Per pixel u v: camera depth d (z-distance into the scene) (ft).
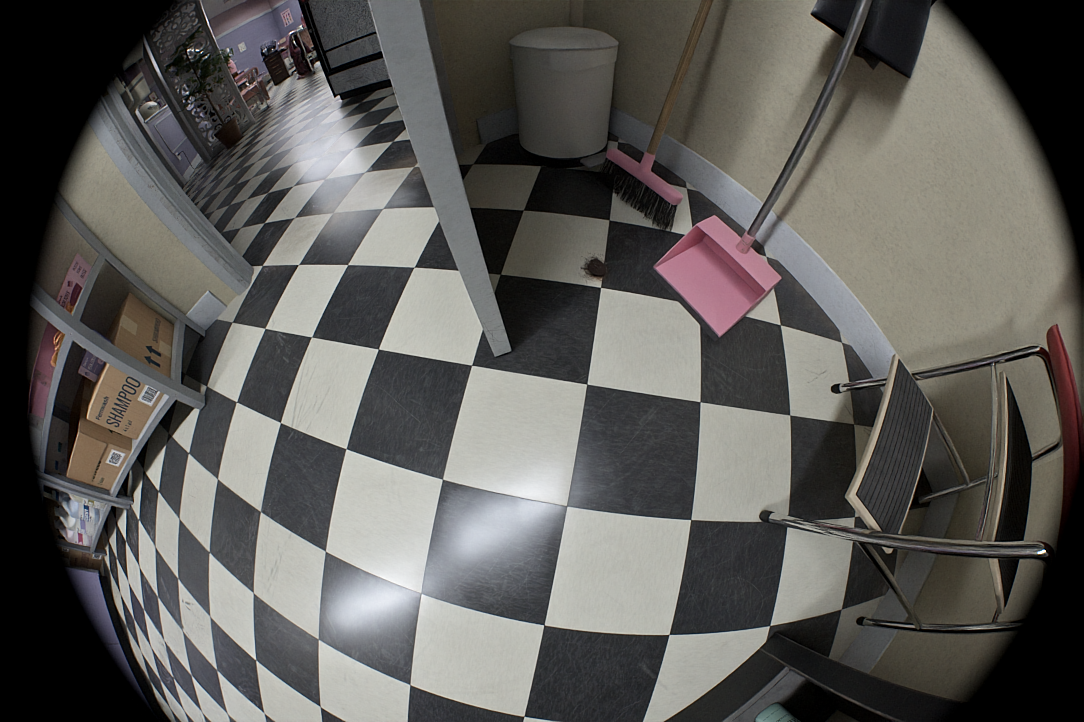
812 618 1.365
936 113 0.512
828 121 1.318
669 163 2.954
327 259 2.576
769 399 2.024
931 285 1.230
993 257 0.605
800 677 0.945
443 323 2.260
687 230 2.630
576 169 2.969
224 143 5.055
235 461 1.799
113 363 0.819
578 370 2.117
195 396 1.848
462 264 1.263
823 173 1.649
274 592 1.420
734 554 1.634
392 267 2.485
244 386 2.065
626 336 2.211
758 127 1.874
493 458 1.901
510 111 3.019
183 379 2.085
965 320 1.013
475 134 3.085
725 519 1.727
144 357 1.266
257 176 3.684
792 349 2.177
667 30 1.749
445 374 2.109
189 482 1.657
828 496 1.723
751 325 2.255
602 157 2.863
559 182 2.874
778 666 1.054
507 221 2.654
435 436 1.949
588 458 1.901
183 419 1.903
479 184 2.888
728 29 1.350
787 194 2.072
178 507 1.529
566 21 2.208
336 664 1.258
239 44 7.715
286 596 1.426
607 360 2.143
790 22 0.924
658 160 3.052
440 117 0.681
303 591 1.467
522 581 1.616
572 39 1.721
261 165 3.883
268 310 2.375
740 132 2.055
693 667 1.337
